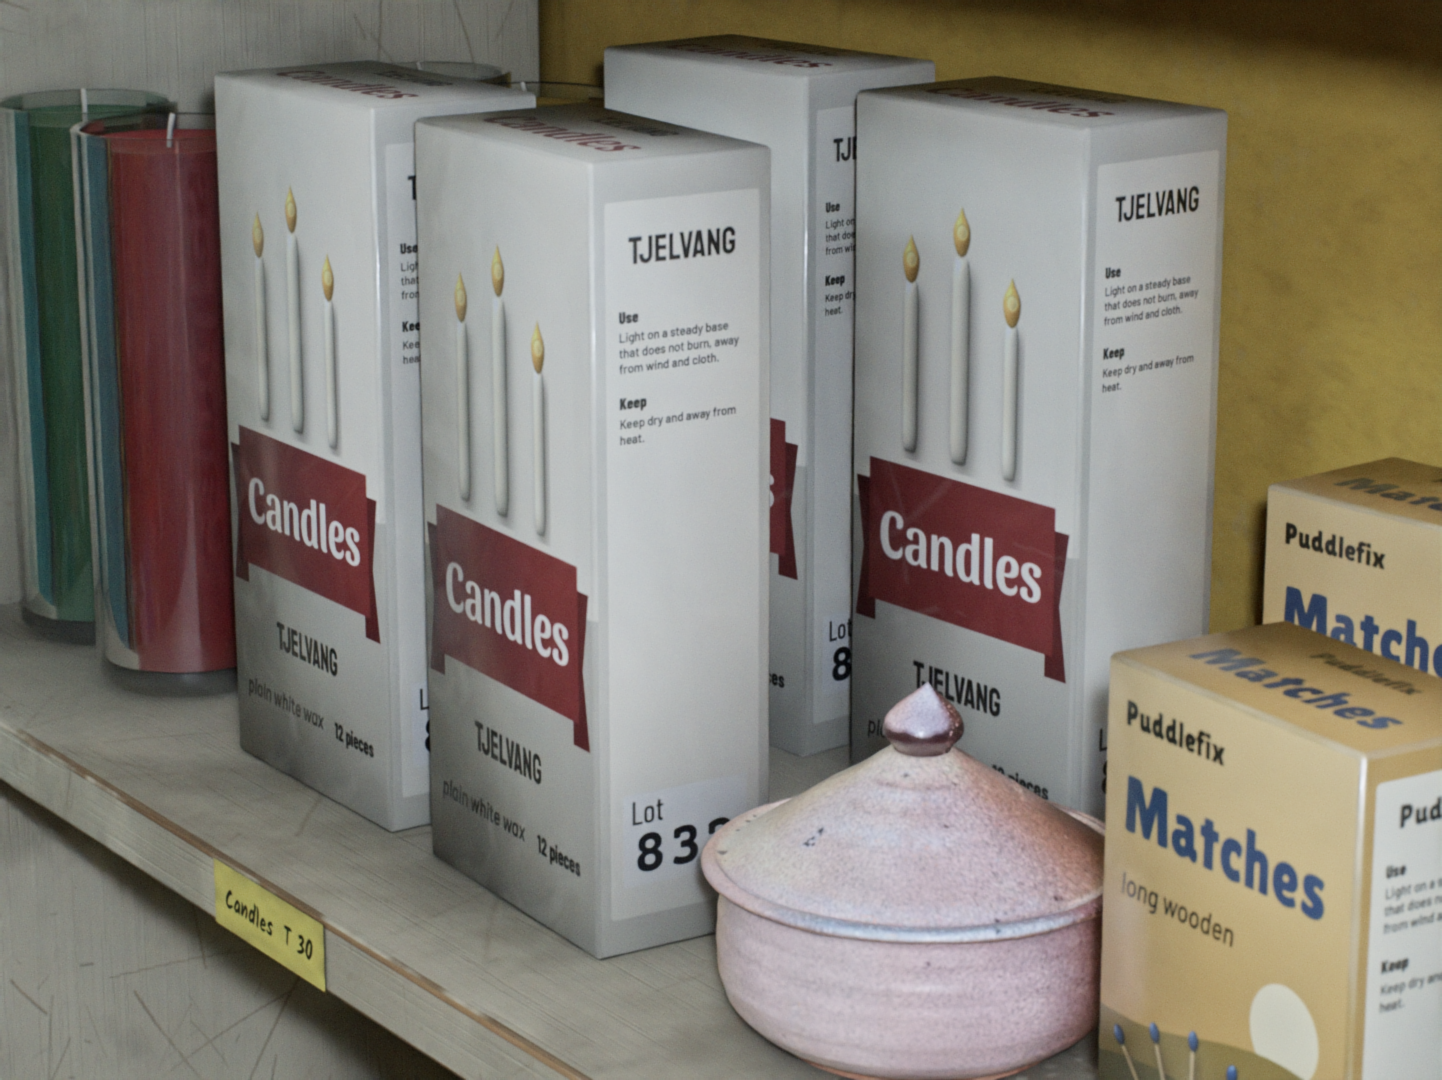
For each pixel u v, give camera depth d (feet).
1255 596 3.165
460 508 2.857
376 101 2.924
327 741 3.125
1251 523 3.155
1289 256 3.063
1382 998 2.071
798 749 3.253
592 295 2.624
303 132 2.989
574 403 2.666
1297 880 2.086
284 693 3.182
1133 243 2.831
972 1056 2.474
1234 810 2.130
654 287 2.651
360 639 3.043
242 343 3.146
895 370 3.009
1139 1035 2.248
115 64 3.714
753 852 2.557
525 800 2.830
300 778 3.181
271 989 4.077
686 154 2.643
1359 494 2.619
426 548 2.922
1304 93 3.018
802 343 3.151
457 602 2.886
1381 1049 2.080
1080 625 2.884
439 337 2.847
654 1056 2.581
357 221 2.934
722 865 2.568
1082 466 2.847
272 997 4.080
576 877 2.772
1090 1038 2.613
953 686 3.015
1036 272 2.847
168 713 3.390
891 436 3.028
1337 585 2.611
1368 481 2.658
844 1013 2.470
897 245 2.980
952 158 2.906
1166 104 2.900
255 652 3.219
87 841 3.894
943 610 3.010
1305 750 2.063
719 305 2.686
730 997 2.571
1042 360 2.858
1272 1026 2.126
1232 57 3.085
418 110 2.913
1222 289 3.140
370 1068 4.182
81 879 3.900
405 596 3.008
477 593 2.852
